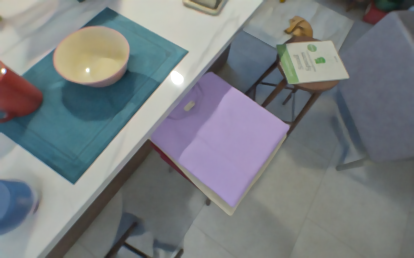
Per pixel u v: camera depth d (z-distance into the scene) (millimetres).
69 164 368
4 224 277
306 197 1262
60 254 1002
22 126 388
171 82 454
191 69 472
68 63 404
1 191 281
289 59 836
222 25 534
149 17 525
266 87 1559
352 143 1430
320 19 1891
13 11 499
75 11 514
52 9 511
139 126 408
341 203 1264
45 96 415
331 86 806
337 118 1499
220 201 526
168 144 527
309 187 1287
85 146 382
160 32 508
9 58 446
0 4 504
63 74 366
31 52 457
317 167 1342
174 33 510
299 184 1290
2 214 273
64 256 1054
